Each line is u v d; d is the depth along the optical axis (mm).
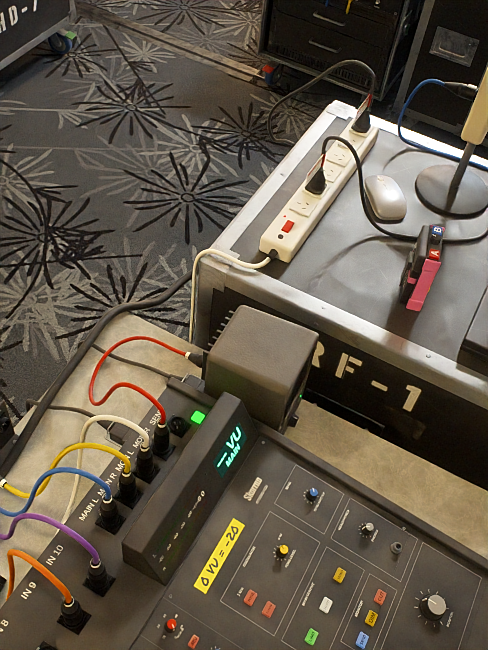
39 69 2942
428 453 1233
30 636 816
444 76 2570
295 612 882
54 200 2477
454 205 1303
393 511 977
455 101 2614
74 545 885
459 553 965
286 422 1082
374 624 894
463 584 948
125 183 2563
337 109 1468
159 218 2469
